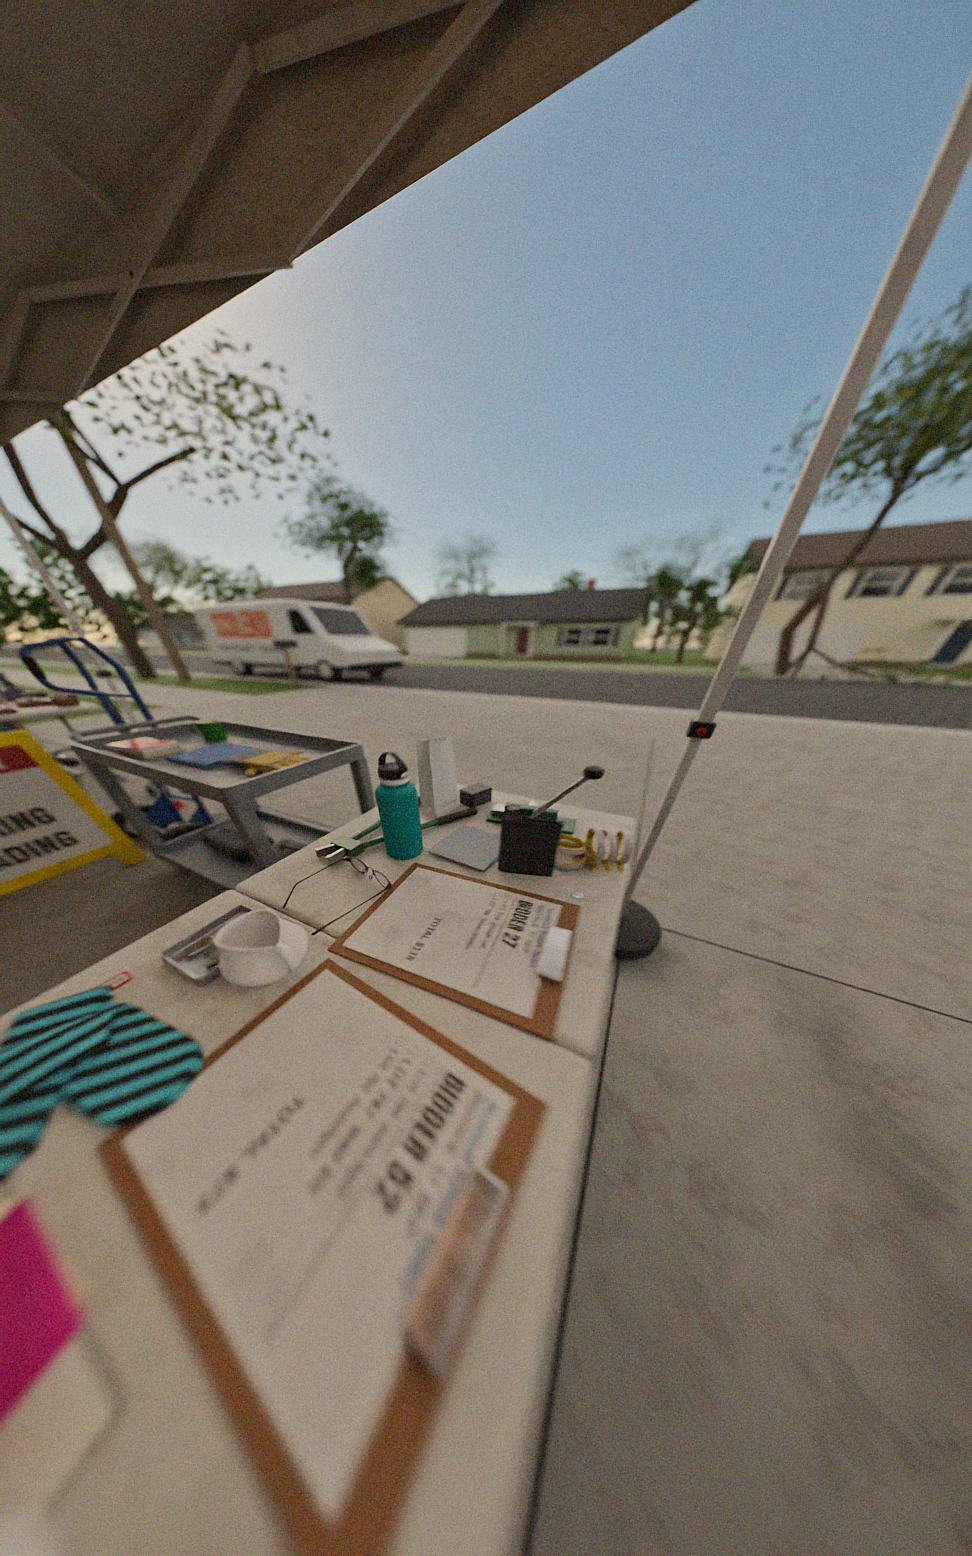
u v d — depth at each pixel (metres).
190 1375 0.196
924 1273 0.571
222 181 0.654
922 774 2.772
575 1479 0.429
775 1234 0.608
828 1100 0.787
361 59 0.515
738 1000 1.006
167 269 0.749
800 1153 0.705
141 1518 0.164
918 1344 0.513
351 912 0.532
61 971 1.081
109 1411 0.187
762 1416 0.465
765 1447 0.447
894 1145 0.717
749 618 0.631
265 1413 0.185
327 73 0.535
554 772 2.762
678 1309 0.539
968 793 2.422
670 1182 0.666
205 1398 0.191
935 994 1.027
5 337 1.053
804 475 0.519
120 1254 0.235
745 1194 0.652
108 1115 0.298
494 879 0.609
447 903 0.546
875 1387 0.483
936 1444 0.449
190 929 0.499
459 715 4.878
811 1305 0.543
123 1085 0.319
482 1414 0.187
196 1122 0.296
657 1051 0.879
